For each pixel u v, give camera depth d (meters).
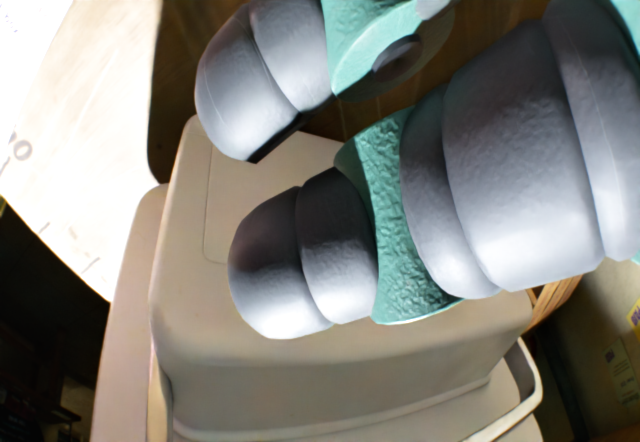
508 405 0.138
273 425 0.092
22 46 0.090
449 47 0.156
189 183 0.099
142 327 0.103
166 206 0.089
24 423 1.167
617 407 0.390
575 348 0.591
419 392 0.113
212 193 0.100
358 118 0.175
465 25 0.149
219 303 0.073
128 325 0.101
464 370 0.119
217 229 0.090
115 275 0.206
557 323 0.683
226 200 0.101
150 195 0.153
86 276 0.199
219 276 0.079
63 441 3.309
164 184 0.164
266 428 0.092
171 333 0.062
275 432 0.093
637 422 0.291
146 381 0.090
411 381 0.103
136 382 0.088
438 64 0.162
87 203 0.160
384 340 0.084
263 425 0.090
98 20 0.103
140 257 0.124
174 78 0.134
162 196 0.157
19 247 1.048
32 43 0.092
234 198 0.103
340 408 0.097
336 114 0.170
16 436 1.059
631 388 0.342
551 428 0.779
